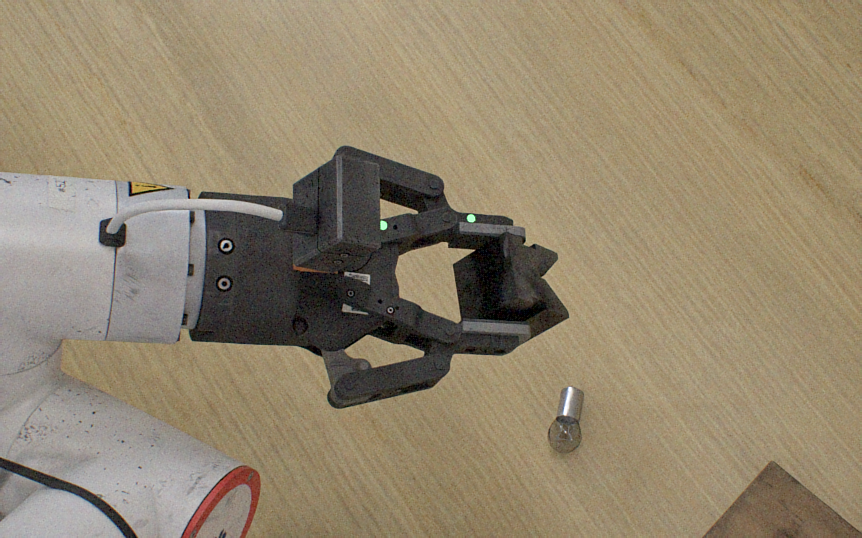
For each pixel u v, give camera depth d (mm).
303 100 1210
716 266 1127
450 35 1216
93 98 1231
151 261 760
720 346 1106
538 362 1117
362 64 1215
